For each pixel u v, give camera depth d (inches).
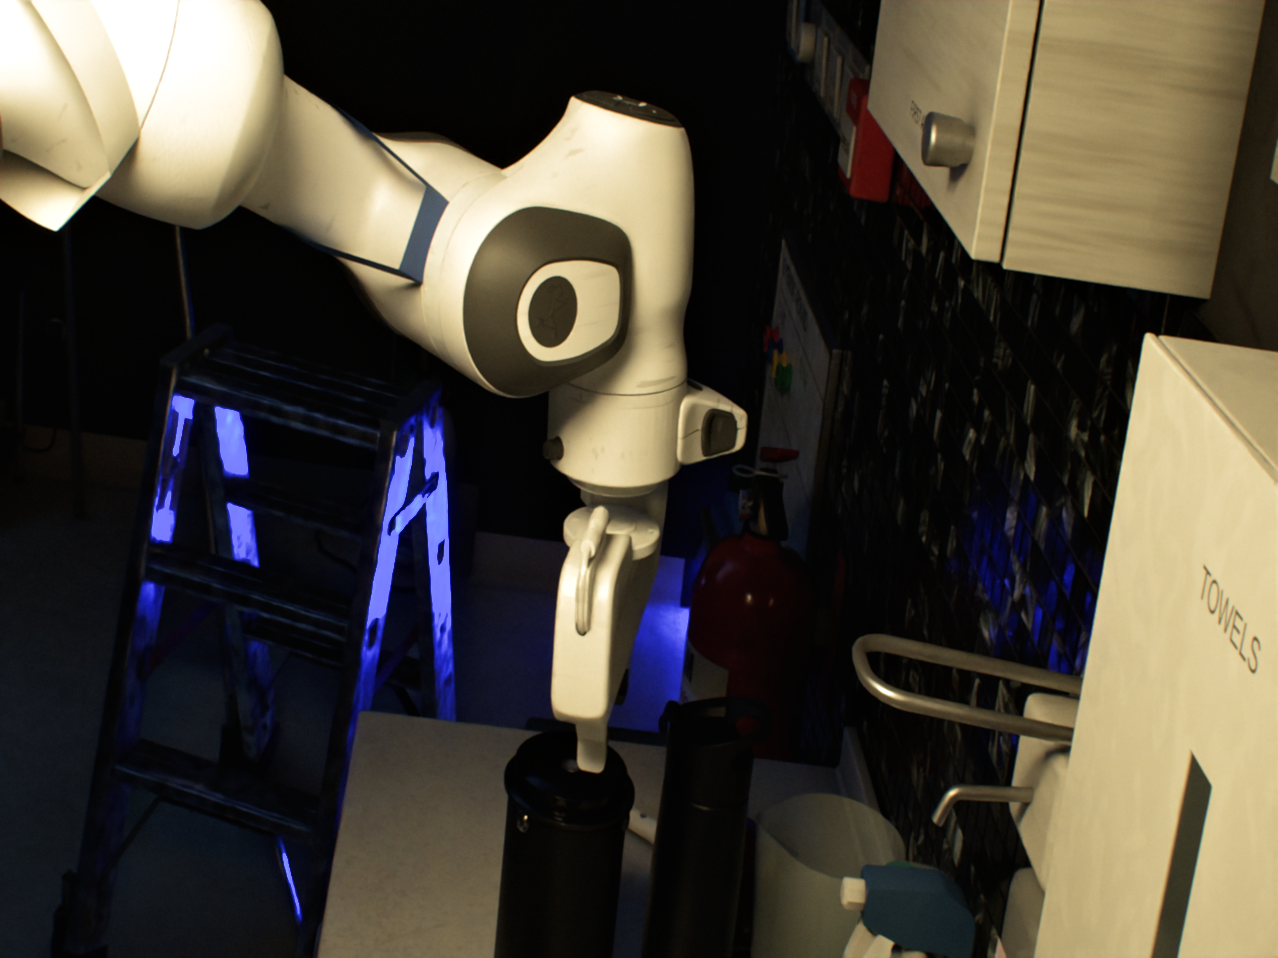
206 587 112.28
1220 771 27.44
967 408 61.17
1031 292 55.01
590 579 41.19
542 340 39.67
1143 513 31.41
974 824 56.51
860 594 75.42
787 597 76.91
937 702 38.56
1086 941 32.55
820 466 84.46
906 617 67.21
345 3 166.69
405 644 122.32
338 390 115.52
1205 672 28.28
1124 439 46.00
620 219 40.92
